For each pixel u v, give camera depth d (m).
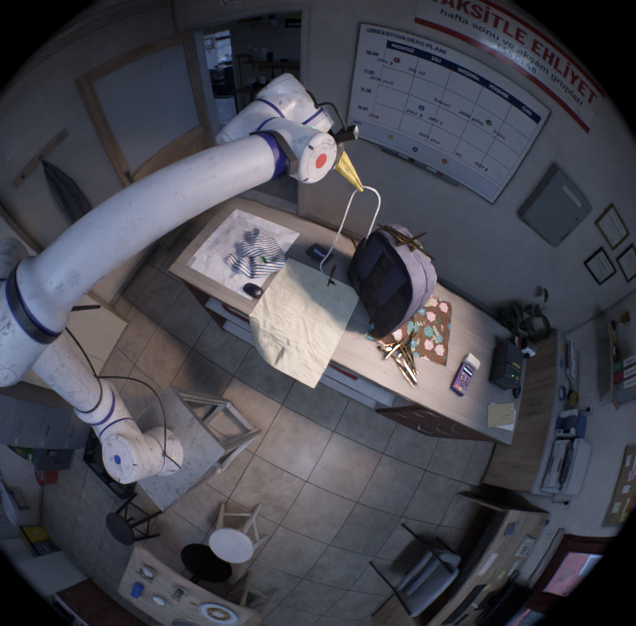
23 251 0.189
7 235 0.483
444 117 0.916
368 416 1.741
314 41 0.773
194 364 1.851
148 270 2.184
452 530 1.301
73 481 1.269
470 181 1.189
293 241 1.150
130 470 0.472
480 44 0.322
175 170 0.228
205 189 0.259
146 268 2.194
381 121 1.175
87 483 1.306
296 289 1.050
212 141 1.928
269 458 1.606
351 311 1.017
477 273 1.821
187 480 0.709
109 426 0.524
